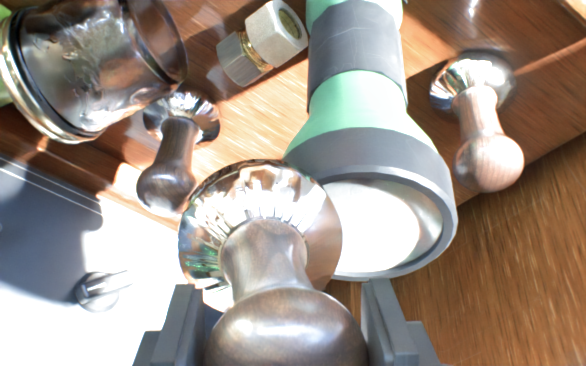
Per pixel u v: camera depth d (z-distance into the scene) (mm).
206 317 542
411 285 621
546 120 498
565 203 527
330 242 229
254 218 216
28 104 389
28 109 391
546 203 541
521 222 552
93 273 485
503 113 494
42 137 508
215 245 219
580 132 507
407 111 496
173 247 556
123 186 534
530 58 456
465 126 435
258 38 411
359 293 610
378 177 266
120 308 494
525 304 513
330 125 288
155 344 163
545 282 508
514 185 577
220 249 219
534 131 507
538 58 456
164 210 445
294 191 220
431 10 430
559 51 452
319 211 224
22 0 437
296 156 284
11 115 500
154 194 436
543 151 523
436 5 427
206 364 161
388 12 373
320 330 156
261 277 185
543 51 452
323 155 273
